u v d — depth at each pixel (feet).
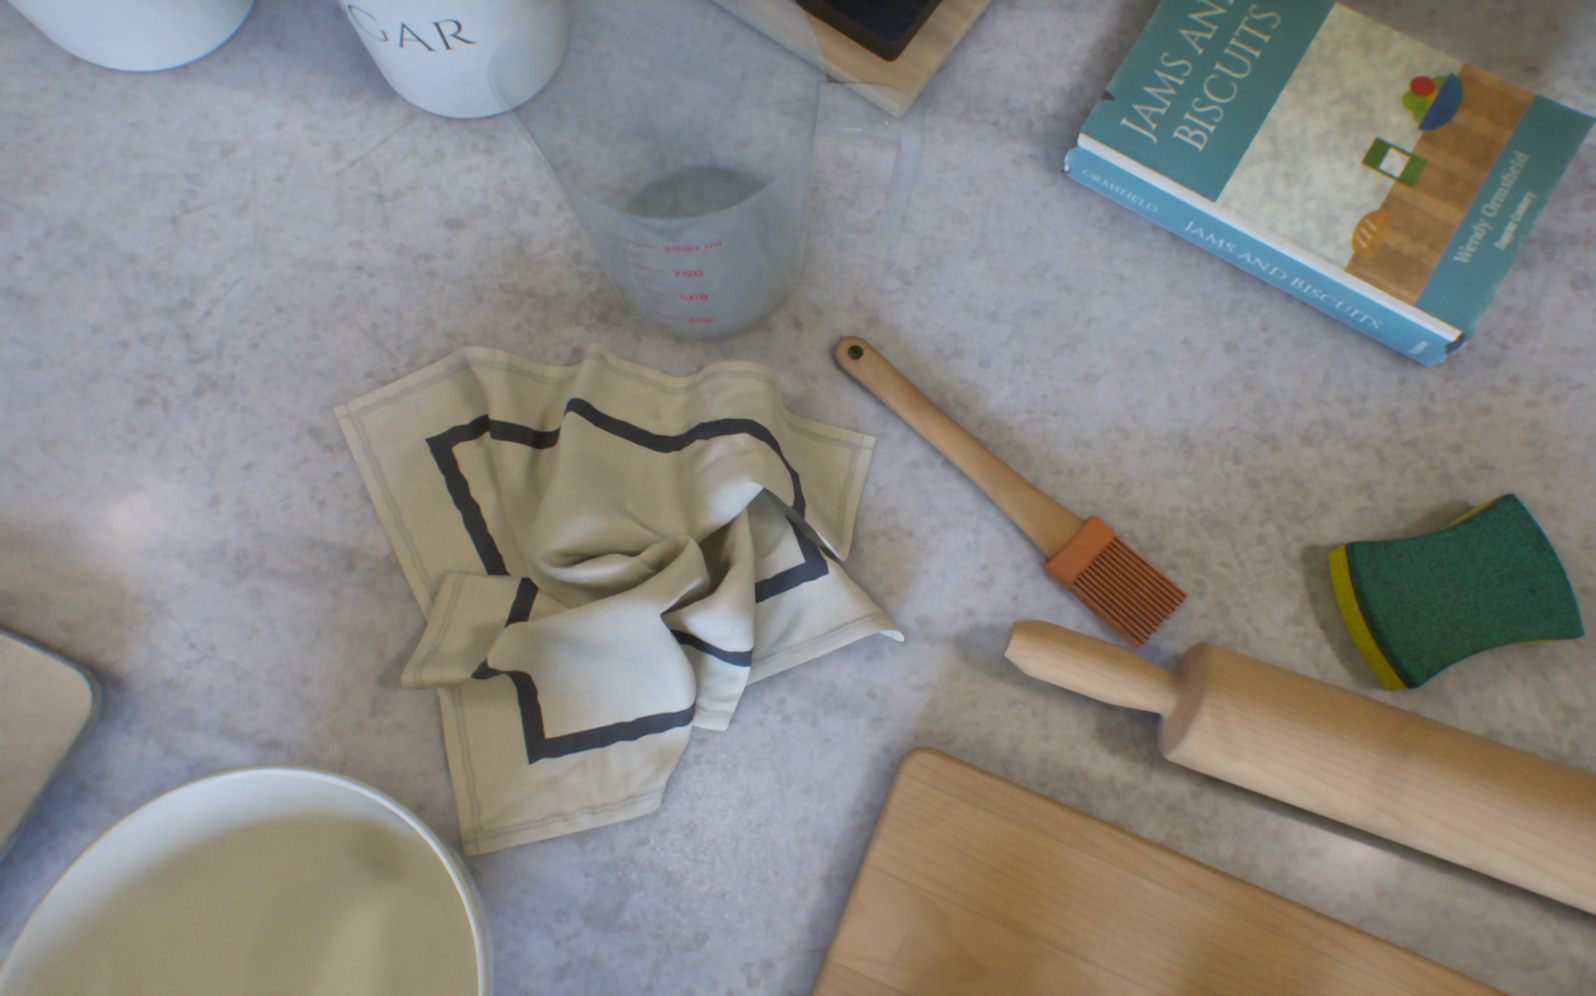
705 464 1.702
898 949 1.587
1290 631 1.760
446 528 1.789
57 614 1.764
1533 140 1.824
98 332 1.867
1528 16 1.997
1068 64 1.980
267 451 1.823
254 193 1.923
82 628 1.760
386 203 1.920
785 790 1.705
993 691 1.738
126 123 1.951
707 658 1.721
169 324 1.871
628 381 1.819
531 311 1.877
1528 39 1.987
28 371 1.852
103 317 1.873
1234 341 1.866
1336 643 1.756
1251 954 1.587
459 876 1.362
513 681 1.729
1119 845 1.619
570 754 1.710
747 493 1.650
